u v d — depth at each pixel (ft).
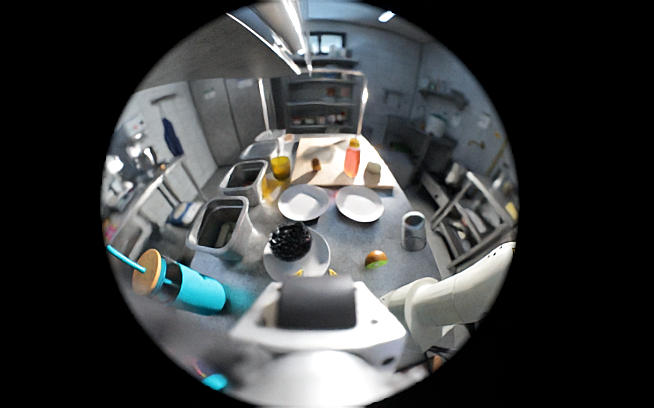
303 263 1.026
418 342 0.380
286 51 4.722
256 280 0.942
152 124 2.754
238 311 0.754
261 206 1.496
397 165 5.036
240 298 0.828
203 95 4.438
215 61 0.483
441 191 3.812
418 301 0.526
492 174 2.264
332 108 7.444
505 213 1.172
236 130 6.291
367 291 0.284
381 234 1.194
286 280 0.234
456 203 2.961
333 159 2.055
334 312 0.175
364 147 2.412
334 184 1.632
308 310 0.179
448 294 0.341
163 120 3.157
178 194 4.860
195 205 4.375
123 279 1.523
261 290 0.888
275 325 0.169
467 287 0.254
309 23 3.379
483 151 2.510
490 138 2.022
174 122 3.885
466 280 0.278
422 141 4.422
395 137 8.449
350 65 5.255
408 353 0.454
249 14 0.184
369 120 7.805
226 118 5.625
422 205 5.163
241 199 1.113
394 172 5.315
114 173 1.544
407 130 5.327
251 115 5.679
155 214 3.514
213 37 0.219
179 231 3.766
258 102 5.215
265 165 1.486
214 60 0.461
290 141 2.811
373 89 6.192
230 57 0.509
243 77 1.358
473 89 1.898
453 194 3.832
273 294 0.284
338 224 1.302
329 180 1.682
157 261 0.363
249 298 0.836
